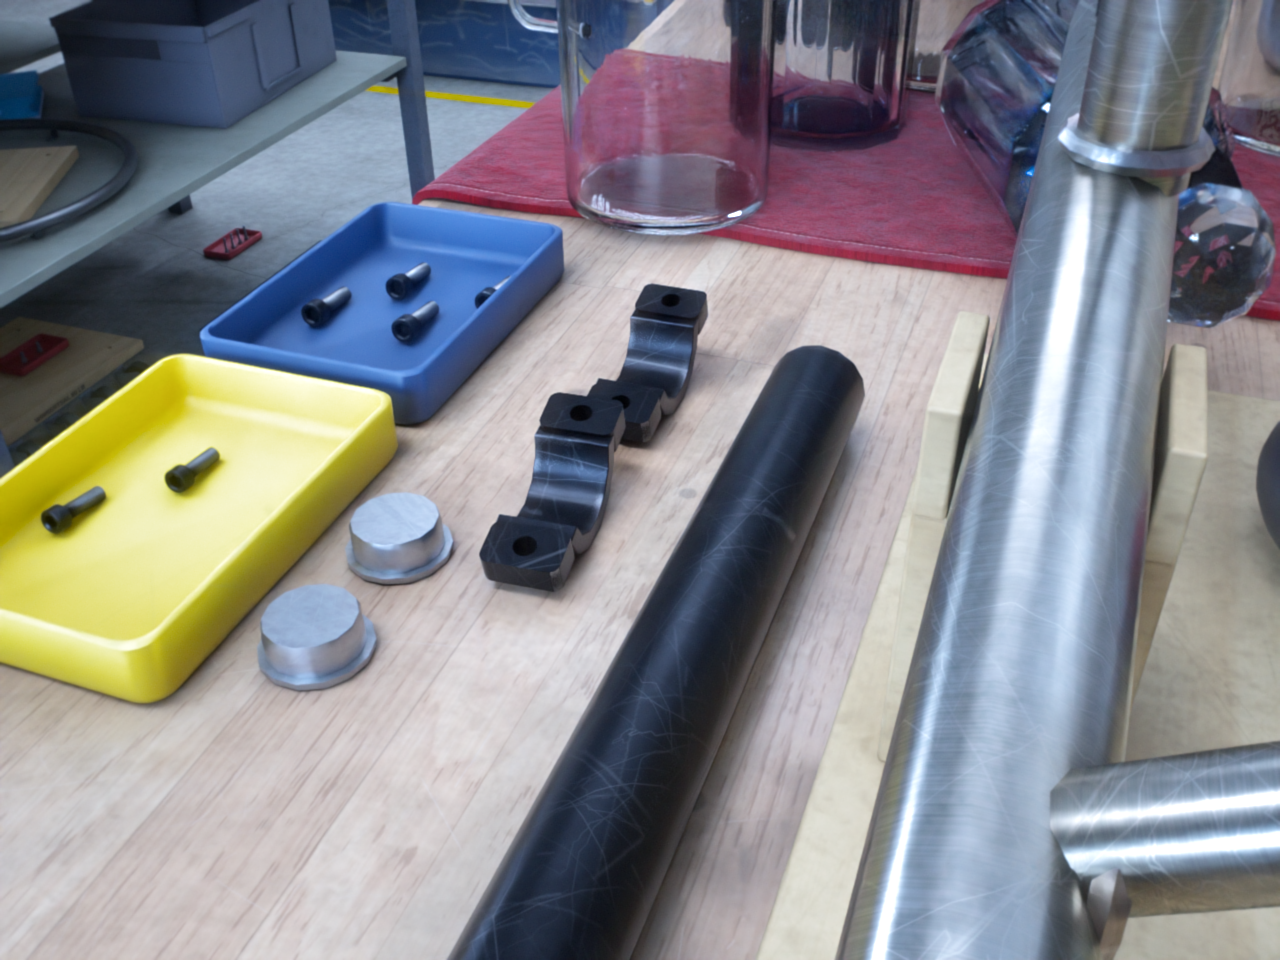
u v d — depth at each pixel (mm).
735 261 526
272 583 351
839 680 320
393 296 491
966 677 167
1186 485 211
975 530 189
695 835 281
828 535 370
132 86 2090
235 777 297
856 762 274
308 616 324
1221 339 465
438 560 359
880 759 274
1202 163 250
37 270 1644
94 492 380
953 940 139
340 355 458
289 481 392
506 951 221
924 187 578
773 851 277
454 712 313
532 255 482
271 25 2165
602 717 270
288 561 356
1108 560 181
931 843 150
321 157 3133
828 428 371
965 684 166
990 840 148
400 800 290
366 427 384
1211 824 139
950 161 605
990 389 217
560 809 249
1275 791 136
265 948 258
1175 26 233
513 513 382
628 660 286
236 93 2097
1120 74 242
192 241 2725
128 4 2228
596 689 288
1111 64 243
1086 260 230
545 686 320
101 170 1940
